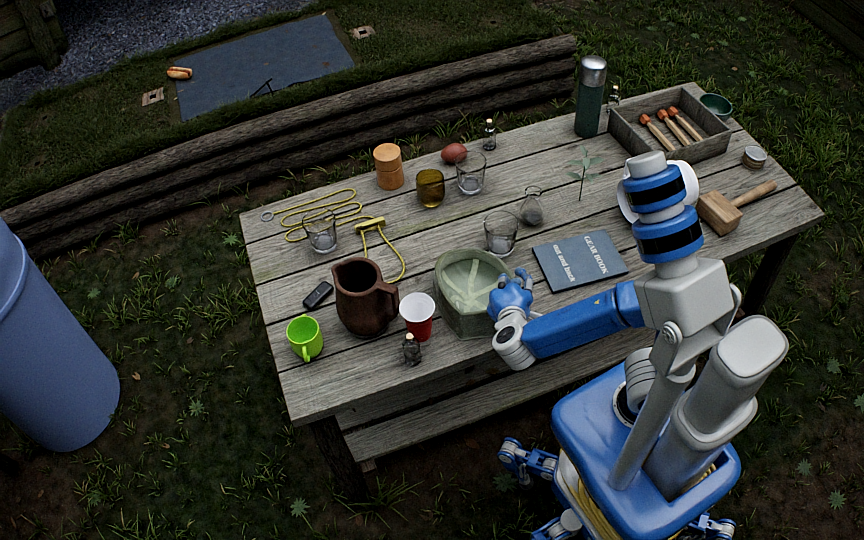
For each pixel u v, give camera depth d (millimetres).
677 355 869
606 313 1107
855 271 2418
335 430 1563
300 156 2934
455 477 2039
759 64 3428
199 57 3109
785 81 3316
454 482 2028
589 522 1638
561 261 1618
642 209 798
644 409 1030
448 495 2000
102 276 2683
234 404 2251
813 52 3523
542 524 1893
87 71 3869
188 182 2789
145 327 2493
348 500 1974
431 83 2899
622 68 3363
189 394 2285
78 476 2072
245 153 2805
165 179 2738
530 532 1863
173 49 3146
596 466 1326
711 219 1655
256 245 1737
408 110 2970
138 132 2732
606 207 1745
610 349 2007
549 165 1864
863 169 2832
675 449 1170
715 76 3351
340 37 3110
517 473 1919
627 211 1687
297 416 1403
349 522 1957
